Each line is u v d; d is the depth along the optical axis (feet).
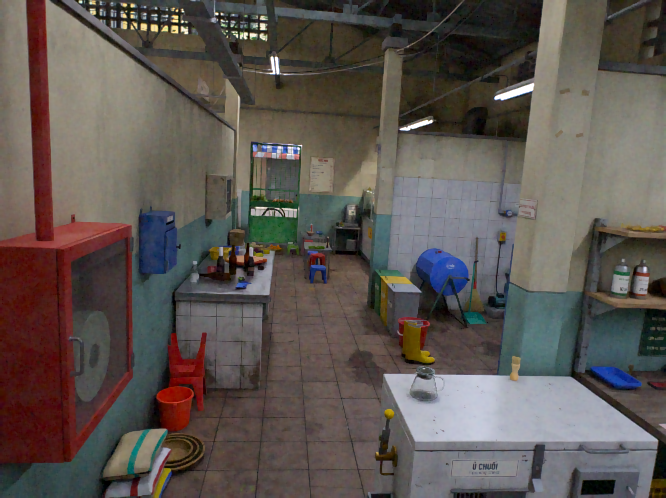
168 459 9.265
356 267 29.379
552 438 5.705
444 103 33.874
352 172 34.053
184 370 11.450
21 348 4.449
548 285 7.451
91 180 6.591
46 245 4.429
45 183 4.579
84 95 6.249
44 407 4.564
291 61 27.769
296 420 11.058
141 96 8.661
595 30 6.863
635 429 6.035
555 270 7.421
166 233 8.920
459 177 20.246
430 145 19.900
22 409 4.546
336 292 23.014
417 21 19.434
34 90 4.413
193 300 11.810
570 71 6.926
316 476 9.076
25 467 5.155
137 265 8.852
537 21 23.253
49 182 4.610
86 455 6.820
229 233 22.842
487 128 30.535
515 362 7.245
